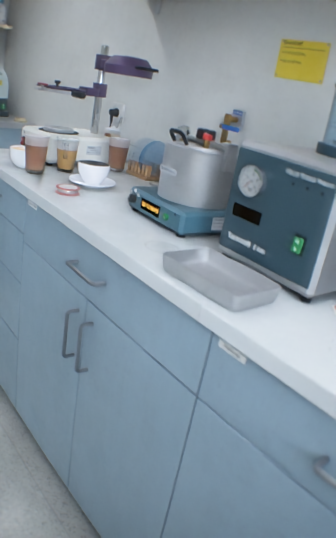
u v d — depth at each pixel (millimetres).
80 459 1254
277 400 690
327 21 1172
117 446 1084
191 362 840
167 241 1060
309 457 651
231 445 778
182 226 1081
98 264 1061
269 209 888
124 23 1883
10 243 1491
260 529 741
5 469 1500
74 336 1195
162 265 919
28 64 2668
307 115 1263
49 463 1563
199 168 1099
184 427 875
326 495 632
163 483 950
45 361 1364
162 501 960
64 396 1286
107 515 1169
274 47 1319
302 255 841
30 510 1369
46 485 1472
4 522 1310
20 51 2748
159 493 966
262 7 1331
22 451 1590
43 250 1291
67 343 1232
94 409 1153
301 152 893
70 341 1216
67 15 2254
